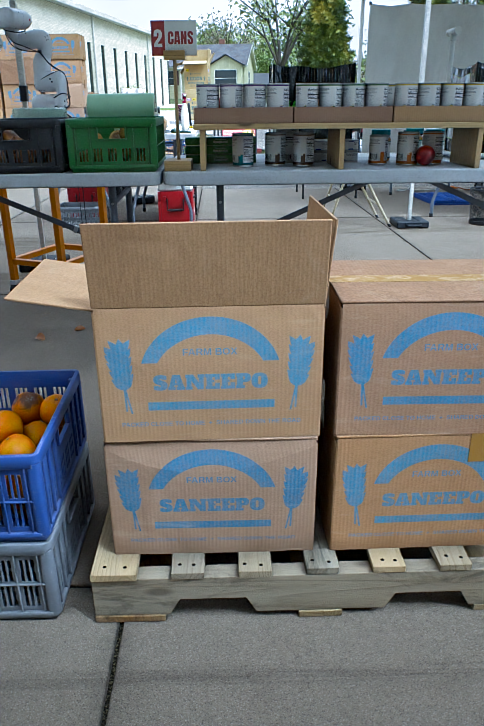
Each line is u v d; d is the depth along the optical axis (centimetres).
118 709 108.0
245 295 106.6
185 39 205.3
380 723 105.0
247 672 114.9
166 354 110.2
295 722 105.4
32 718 106.4
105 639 122.2
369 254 426.1
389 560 124.6
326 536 131.0
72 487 138.2
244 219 556.7
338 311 110.8
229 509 123.1
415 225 505.7
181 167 215.4
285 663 116.6
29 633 123.7
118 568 123.2
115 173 213.4
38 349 267.1
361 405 115.7
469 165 221.7
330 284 120.5
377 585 124.9
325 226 100.8
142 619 126.0
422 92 210.1
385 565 123.2
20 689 111.8
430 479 122.0
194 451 118.3
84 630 124.4
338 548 127.6
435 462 120.6
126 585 123.1
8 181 213.1
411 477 121.7
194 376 112.1
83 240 100.1
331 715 106.5
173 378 112.1
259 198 676.5
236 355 110.9
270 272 104.6
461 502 124.4
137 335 108.6
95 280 103.8
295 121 210.3
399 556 125.6
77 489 143.4
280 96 208.2
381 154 230.2
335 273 125.7
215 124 209.1
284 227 100.5
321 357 111.9
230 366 111.7
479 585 125.7
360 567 125.1
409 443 118.8
